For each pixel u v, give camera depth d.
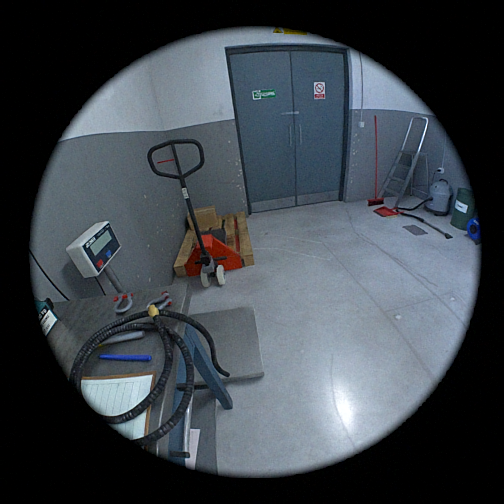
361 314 1.368
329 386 1.005
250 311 1.401
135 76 1.523
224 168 2.658
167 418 0.298
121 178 1.277
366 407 0.880
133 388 0.319
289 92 2.340
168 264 1.902
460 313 1.193
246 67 2.136
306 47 2.022
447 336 1.085
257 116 2.461
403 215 2.567
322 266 1.875
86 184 0.926
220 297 1.689
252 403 0.983
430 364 0.975
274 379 1.080
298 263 1.958
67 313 0.502
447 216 2.414
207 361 0.705
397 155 2.723
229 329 1.294
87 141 0.935
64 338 0.424
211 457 0.645
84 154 0.913
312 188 3.081
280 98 2.370
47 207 0.662
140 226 1.471
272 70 2.182
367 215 2.678
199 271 1.906
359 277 1.686
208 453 0.659
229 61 2.055
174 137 2.371
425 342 1.099
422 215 2.510
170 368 0.345
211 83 2.102
